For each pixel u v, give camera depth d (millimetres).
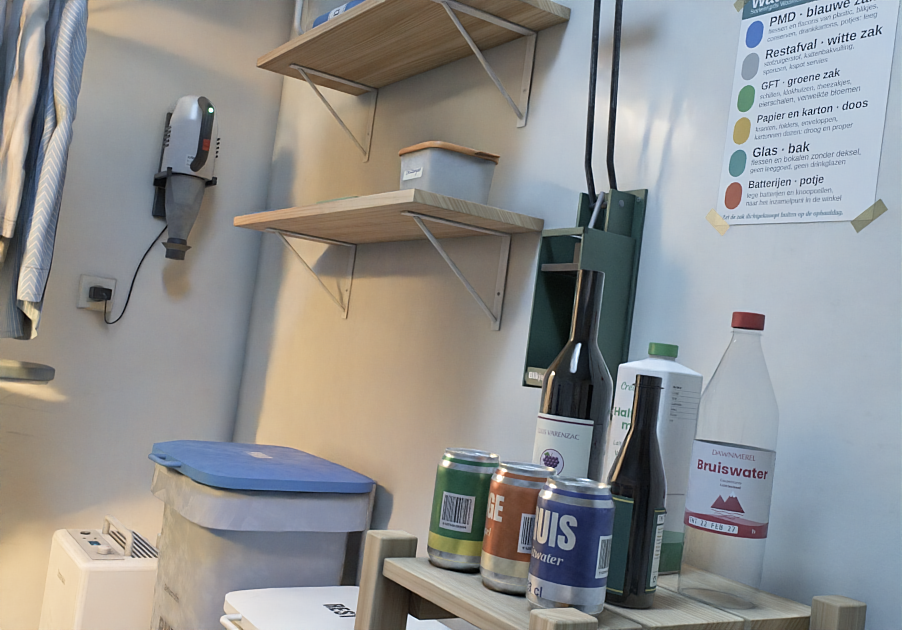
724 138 1163
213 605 1543
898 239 950
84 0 1692
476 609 786
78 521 2205
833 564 960
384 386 1785
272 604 1407
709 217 1165
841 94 1029
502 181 1552
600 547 768
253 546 1565
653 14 1302
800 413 1017
